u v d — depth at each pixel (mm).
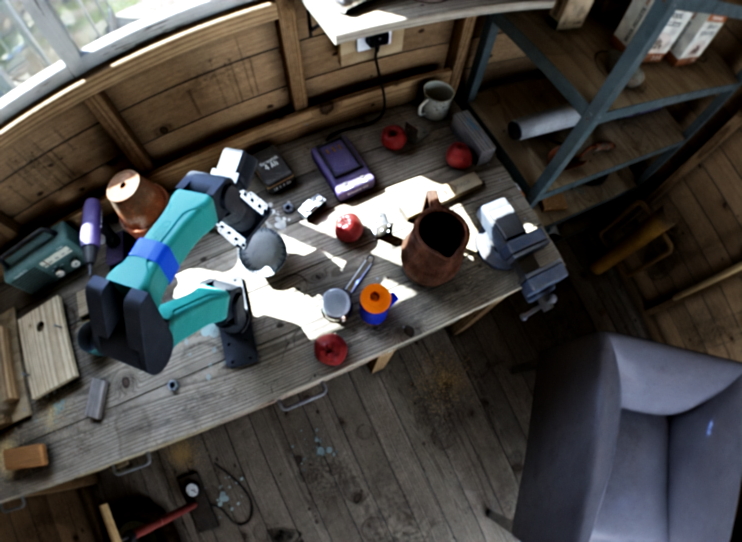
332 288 847
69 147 716
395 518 1475
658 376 943
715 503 818
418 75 933
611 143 1003
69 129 676
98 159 792
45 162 710
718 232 1129
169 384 778
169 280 481
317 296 842
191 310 570
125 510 1415
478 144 886
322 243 878
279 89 865
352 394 1632
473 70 968
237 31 629
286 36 686
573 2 654
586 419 930
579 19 714
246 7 601
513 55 1039
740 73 715
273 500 1504
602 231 1619
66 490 1379
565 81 687
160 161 903
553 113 954
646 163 1364
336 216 898
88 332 806
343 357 760
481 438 1563
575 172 1003
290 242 881
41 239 765
